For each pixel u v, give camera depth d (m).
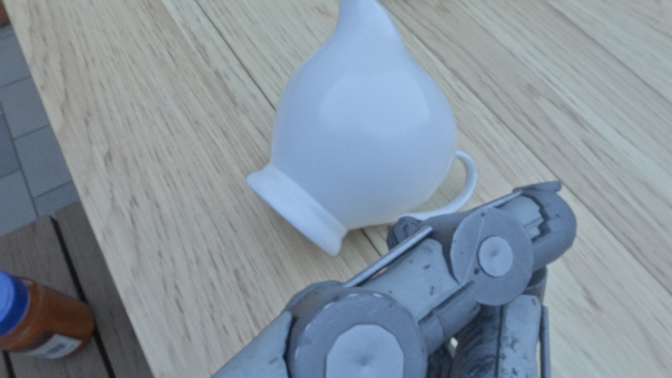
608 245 0.226
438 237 0.076
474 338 0.079
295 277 0.207
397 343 0.062
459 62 0.286
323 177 0.163
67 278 0.452
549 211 0.079
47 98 0.250
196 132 0.245
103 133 0.240
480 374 0.071
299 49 0.283
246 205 0.224
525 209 0.080
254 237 0.215
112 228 0.213
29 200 0.981
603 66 0.295
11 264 0.455
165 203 0.221
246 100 0.258
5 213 0.961
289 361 0.060
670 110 0.278
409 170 0.160
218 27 0.288
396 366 0.062
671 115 0.276
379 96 0.153
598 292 0.213
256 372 0.060
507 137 0.257
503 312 0.082
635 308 0.210
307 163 0.164
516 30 0.307
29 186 0.998
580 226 0.231
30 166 1.025
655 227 0.233
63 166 1.030
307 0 0.308
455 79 0.278
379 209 0.172
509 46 0.298
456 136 0.176
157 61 0.270
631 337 0.202
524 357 0.075
